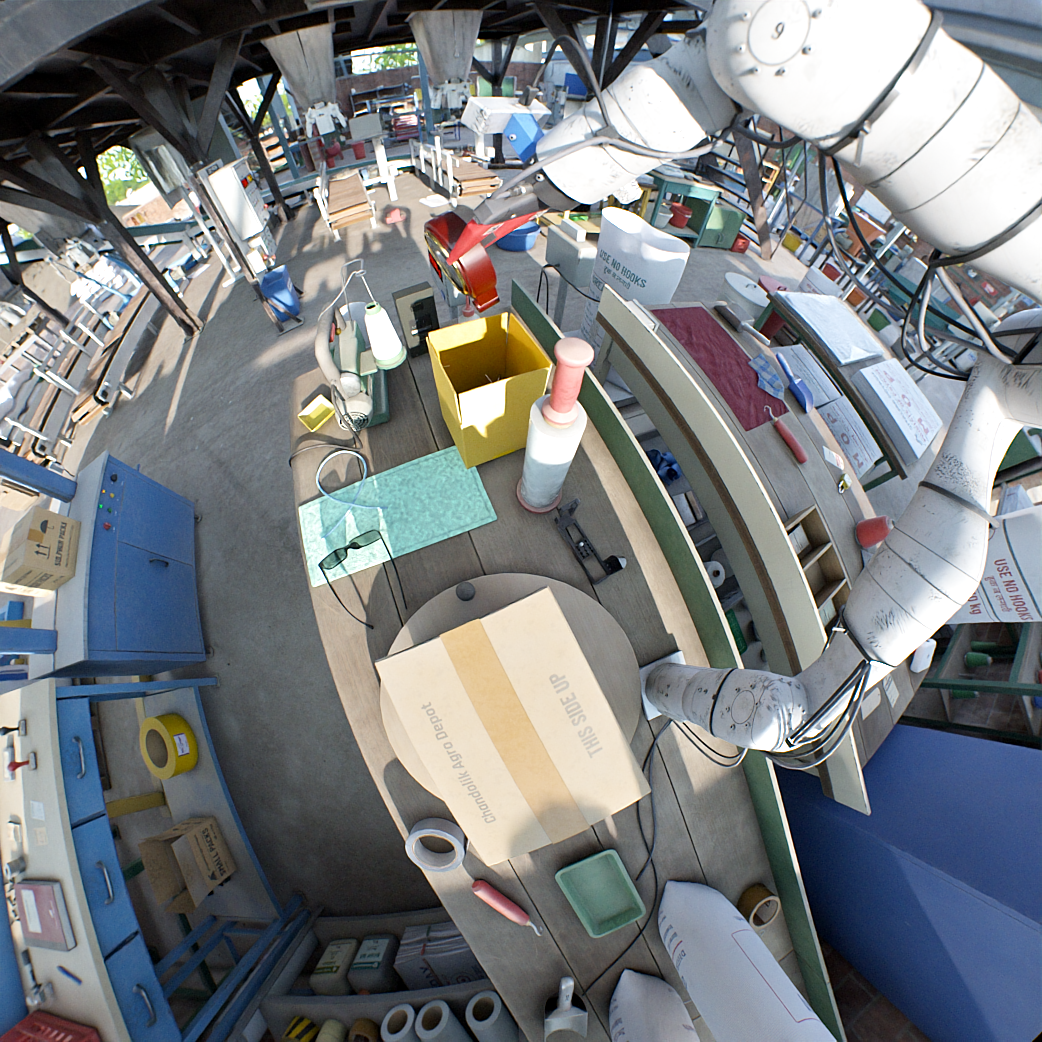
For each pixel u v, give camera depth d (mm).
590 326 1523
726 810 411
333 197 2493
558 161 155
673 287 1061
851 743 351
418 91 5396
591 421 733
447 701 321
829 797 385
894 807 265
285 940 554
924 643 434
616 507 659
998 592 217
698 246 2752
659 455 1385
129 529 942
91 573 678
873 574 166
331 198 2484
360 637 571
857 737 420
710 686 340
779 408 770
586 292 2202
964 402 97
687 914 276
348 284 2332
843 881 284
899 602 135
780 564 554
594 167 149
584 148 137
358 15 915
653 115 96
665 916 299
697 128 101
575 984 257
